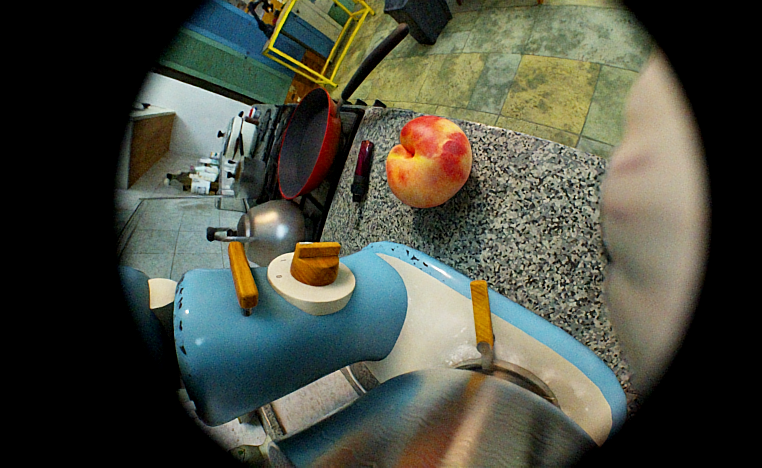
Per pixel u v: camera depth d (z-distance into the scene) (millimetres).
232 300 101
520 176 182
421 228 247
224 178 910
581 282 142
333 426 61
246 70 1757
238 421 190
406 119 277
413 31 1285
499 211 193
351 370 309
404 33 204
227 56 1531
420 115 262
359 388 296
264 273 140
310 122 461
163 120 737
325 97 385
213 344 76
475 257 203
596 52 715
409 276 207
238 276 101
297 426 202
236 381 83
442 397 75
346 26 2142
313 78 2402
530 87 940
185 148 1116
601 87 718
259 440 188
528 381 120
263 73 1916
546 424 56
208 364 71
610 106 698
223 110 1231
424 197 176
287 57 1629
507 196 189
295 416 215
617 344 115
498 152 197
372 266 216
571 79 806
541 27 884
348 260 217
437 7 1154
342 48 2325
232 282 114
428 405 70
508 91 1018
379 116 313
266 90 2041
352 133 366
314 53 2257
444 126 160
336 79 2264
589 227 143
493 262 192
